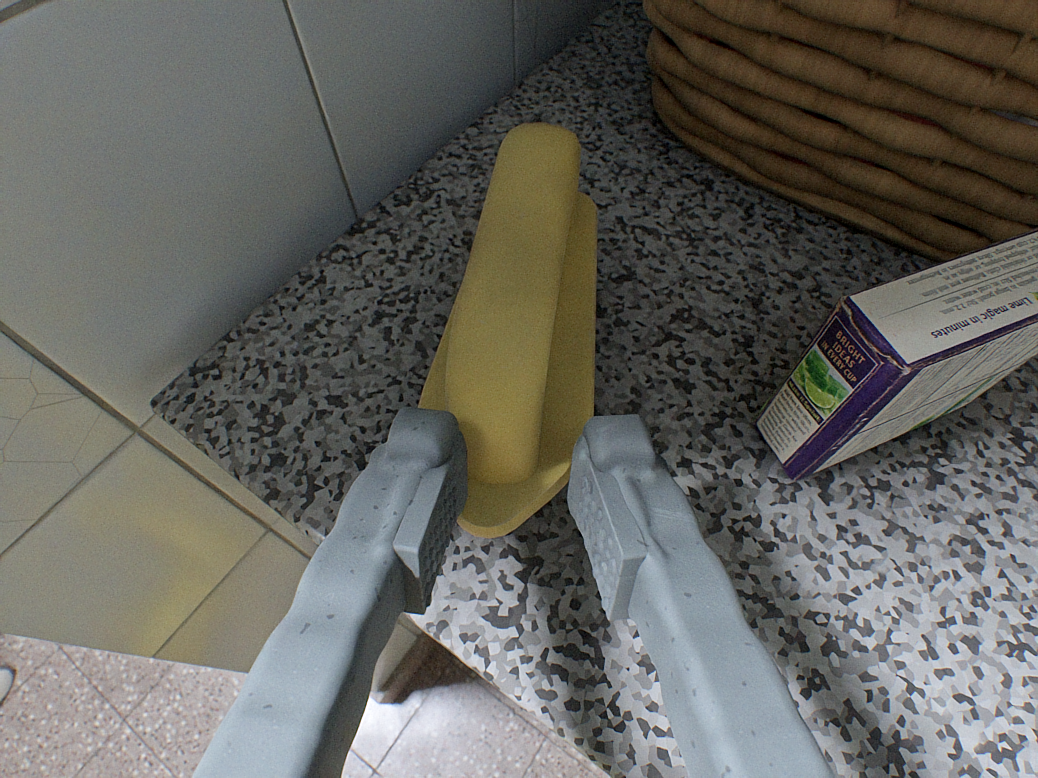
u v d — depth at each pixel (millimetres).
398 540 110
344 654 91
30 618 246
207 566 339
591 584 182
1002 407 211
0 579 224
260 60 210
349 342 233
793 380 176
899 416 172
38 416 205
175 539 303
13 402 195
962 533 187
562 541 189
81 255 191
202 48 191
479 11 298
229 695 943
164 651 343
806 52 207
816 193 257
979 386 185
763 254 254
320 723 83
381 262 256
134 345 225
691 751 90
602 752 158
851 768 154
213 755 77
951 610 175
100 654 978
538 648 172
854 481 197
